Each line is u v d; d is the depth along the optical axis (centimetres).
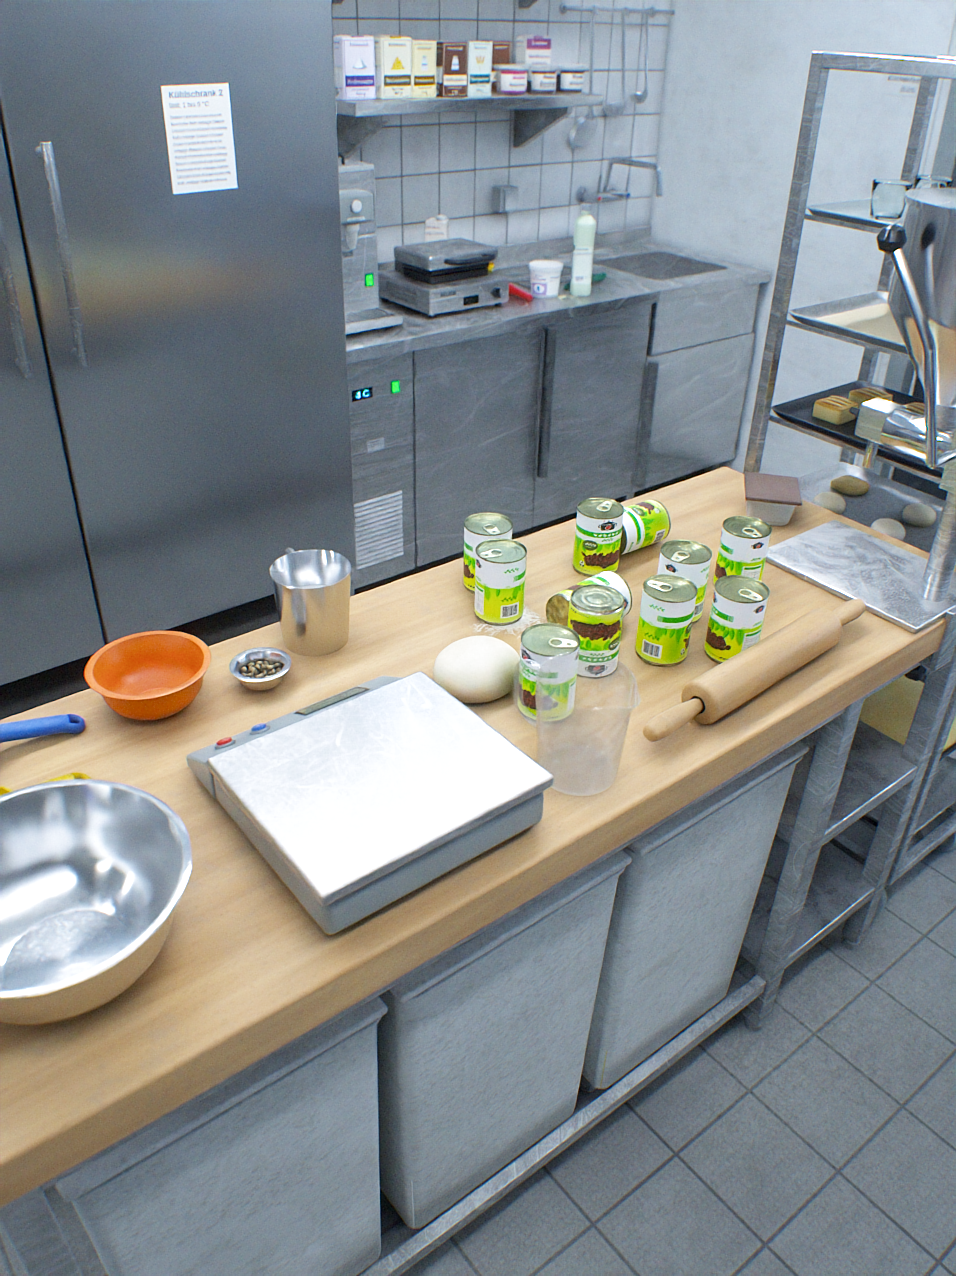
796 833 163.9
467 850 102.7
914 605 151.4
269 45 204.8
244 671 132.6
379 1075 132.1
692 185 373.9
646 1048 172.3
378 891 96.4
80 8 180.2
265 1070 105.0
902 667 147.3
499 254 353.3
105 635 244.3
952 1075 182.8
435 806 101.4
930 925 214.1
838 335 175.6
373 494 292.3
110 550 234.3
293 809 100.6
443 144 323.5
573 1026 148.0
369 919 99.1
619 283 332.5
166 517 239.7
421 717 114.0
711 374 365.5
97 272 204.2
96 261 203.1
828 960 205.9
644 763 120.4
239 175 213.5
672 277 381.3
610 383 334.0
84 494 224.2
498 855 107.0
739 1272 152.9
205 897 101.1
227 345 229.8
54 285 200.1
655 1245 156.5
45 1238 87.1
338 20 283.6
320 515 268.2
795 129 332.5
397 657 139.0
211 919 98.6
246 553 258.8
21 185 187.9
